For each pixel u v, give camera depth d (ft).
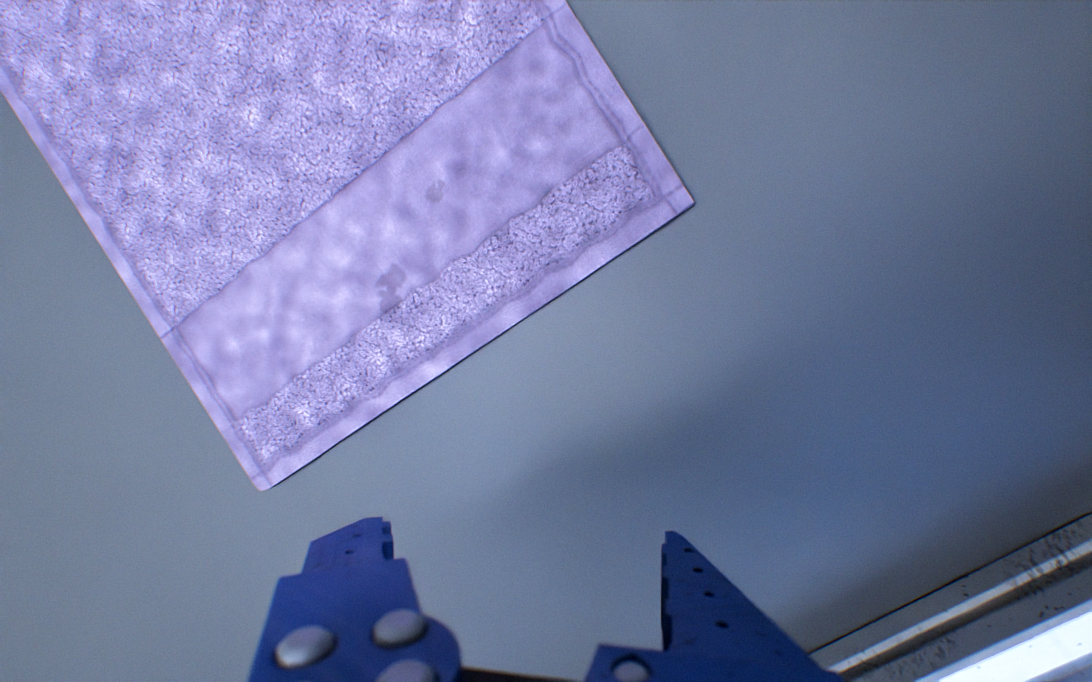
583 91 0.552
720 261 0.562
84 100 0.674
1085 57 0.476
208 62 0.633
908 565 0.566
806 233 0.541
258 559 0.736
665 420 0.596
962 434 0.538
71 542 0.802
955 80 0.498
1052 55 0.481
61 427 0.774
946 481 0.547
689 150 0.553
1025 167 0.496
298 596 0.239
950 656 0.486
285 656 0.194
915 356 0.537
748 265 0.557
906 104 0.508
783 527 0.587
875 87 0.512
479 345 0.614
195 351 0.693
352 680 0.186
